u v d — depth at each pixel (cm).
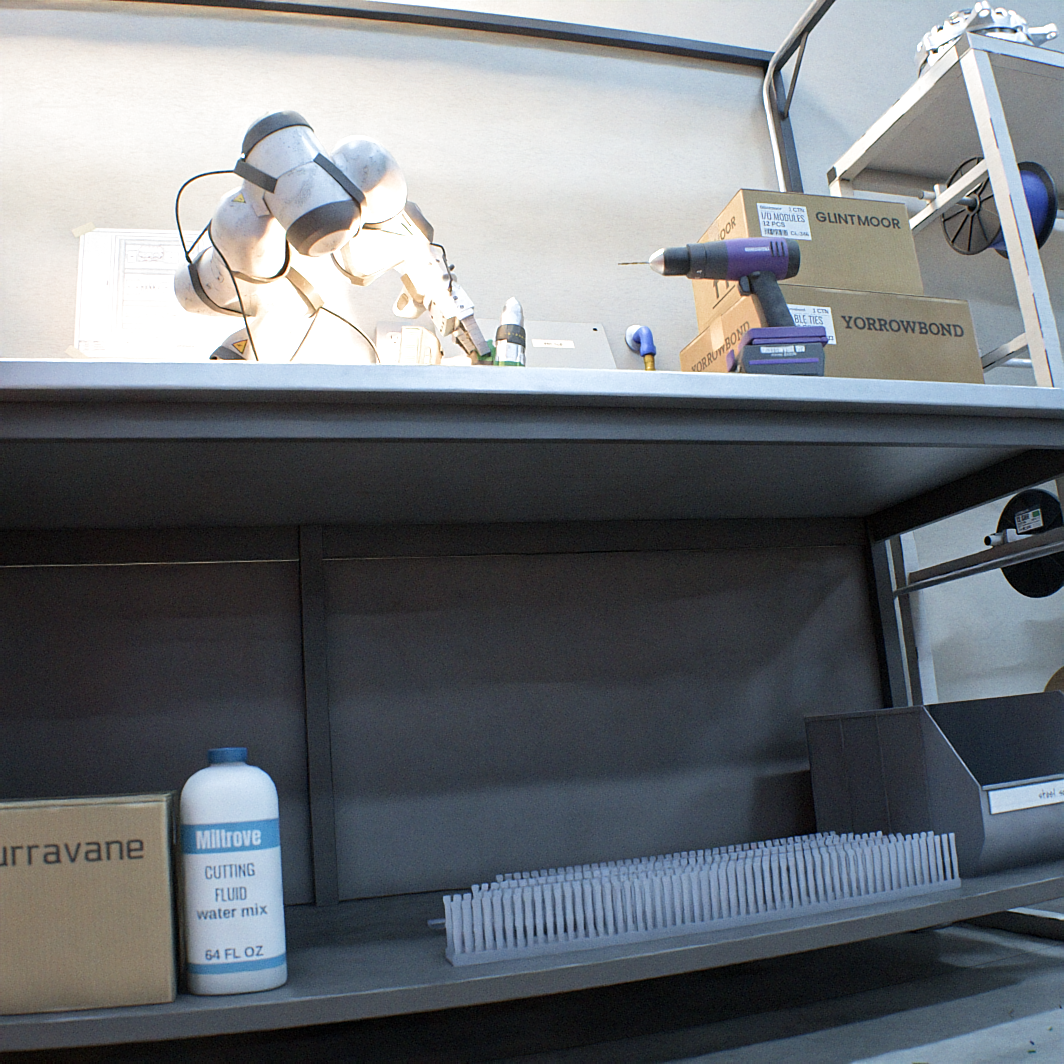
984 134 184.9
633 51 238.3
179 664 170.5
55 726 162.7
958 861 140.1
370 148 141.9
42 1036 93.5
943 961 165.9
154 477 142.4
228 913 105.2
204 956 103.9
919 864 129.8
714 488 176.3
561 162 225.1
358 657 179.1
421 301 183.4
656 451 149.9
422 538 185.1
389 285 206.8
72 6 202.4
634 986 172.6
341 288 203.9
